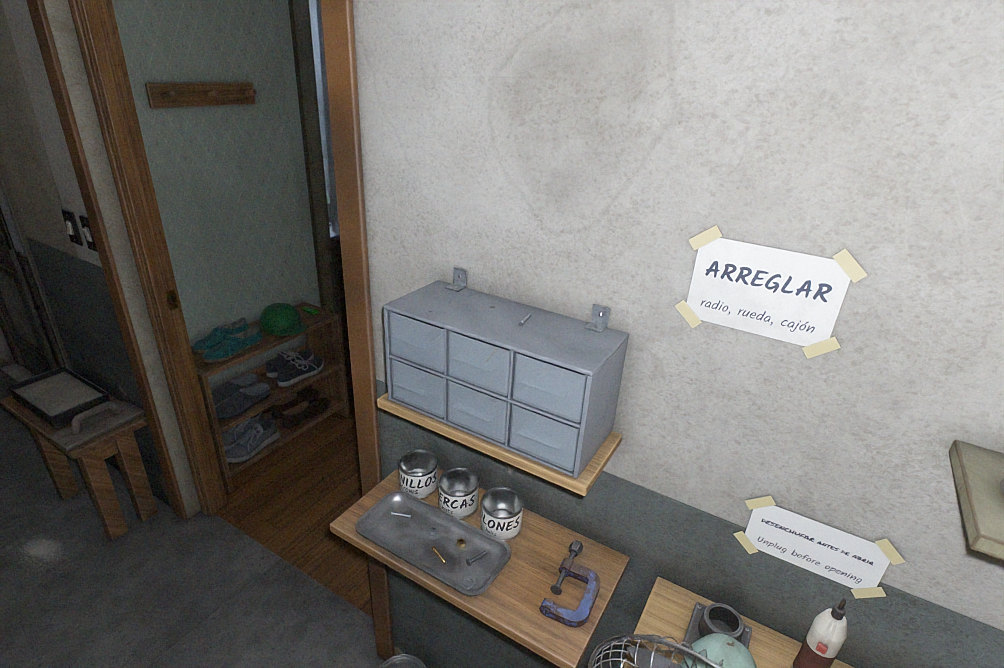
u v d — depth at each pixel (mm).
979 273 648
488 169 940
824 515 858
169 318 1927
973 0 566
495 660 1488
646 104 771
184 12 1991
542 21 802
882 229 682
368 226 1136
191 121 2121
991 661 804
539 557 1084
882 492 799
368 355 1265
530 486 1169
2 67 1703
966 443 715
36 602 1918
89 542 2164
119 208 1754
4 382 3125
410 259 1110
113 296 1849
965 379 694
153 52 1940
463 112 925
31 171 1864
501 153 916
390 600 1664
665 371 909
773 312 784
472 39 868
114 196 1732
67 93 1550
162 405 2067
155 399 2036
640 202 827
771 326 792
